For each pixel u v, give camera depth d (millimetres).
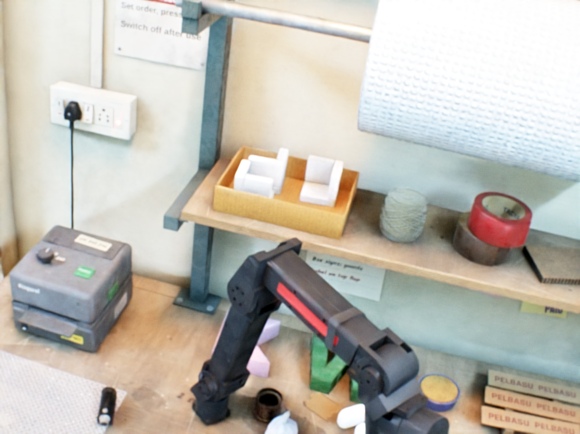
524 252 1250
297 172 1360
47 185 1597
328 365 1405
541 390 1412
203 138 1372
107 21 1361
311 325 968
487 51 920
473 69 926
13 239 1684
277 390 1329
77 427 1232
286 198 1304
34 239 1689
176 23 1325
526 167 1023
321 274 1530
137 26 1347
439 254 1215
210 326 1520
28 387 1295
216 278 1608
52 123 1510
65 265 1383
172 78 1390
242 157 1370
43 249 1381
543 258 1221
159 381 1362
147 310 1537
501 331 1495
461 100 946
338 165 1300
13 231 1676
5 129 1534
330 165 1308
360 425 1273
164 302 1568
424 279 1477
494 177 1329
